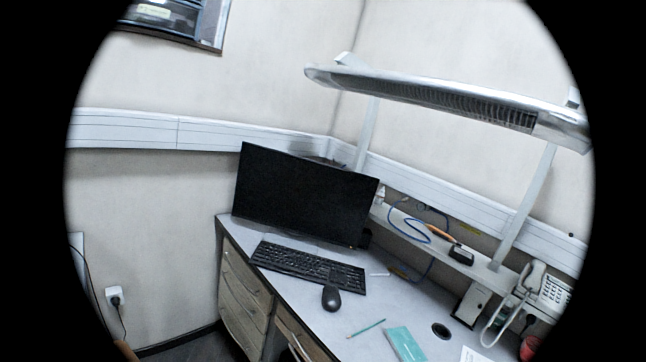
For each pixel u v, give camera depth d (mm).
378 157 1118
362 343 629
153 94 713
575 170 655
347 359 571
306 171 911
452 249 780
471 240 908
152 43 649
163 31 661
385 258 1094
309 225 977
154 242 897
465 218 869
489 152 851
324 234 984
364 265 997
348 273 879
